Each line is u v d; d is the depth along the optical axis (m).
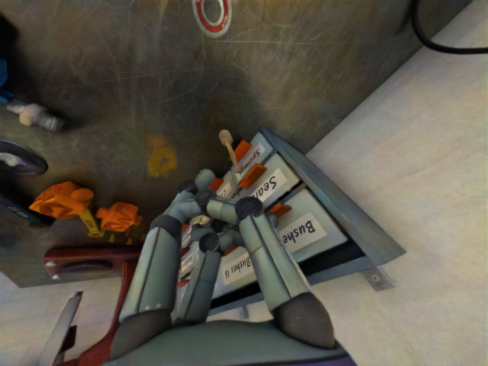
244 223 0.072
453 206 0.165
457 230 0.159
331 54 0.197
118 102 0.179
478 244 0.147
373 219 0.217
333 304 0.229
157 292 0.056
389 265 0.192
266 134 0.234
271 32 0.166
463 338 0.142
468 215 0.156
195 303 0.079
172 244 0.075
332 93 0.240
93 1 0.123
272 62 0.187
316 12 0.162
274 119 0.250
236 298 0.385
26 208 0.247
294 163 0.174
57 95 0.161
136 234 0.420
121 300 0.396
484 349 0.133
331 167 0.286
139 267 0.063
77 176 0.239
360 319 0.201
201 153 0.266
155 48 0.153
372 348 0.186
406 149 0.207
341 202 0.156
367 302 0.200
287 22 0.163
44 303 0.524
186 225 0.411
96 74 0.156
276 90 0.215
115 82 0.165
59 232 0.332
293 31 0.170
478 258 0.146
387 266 0.193
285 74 0.202
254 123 0.246
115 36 0.140
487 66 0.170
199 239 0.118
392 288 0.185
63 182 0.241
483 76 0.171
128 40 0.144
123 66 0.157
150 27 0.141
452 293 0.152
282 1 0.150
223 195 0.294
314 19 0.166
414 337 0.163
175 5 0.135
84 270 0.407
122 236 0.410
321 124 0.284
